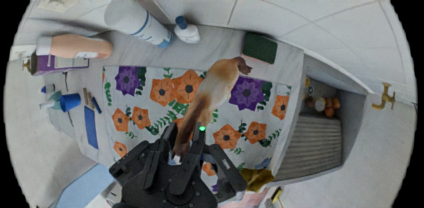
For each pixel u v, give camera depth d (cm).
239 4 17.6
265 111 36.7
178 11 22.6
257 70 33.9
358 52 13.6
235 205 169.7
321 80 59.4
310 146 55.8
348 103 55.4
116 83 34.5
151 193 7.5
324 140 57.4
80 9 11.0
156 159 10.1
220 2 17.9
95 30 25.6
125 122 37.8
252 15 20.8
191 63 33.5
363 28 6.6
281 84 34.7
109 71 33.4
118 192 113.4
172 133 15.3
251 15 20.9
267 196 158.1
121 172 9.2
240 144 39.4
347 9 6.3
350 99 53.5
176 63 33.5
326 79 49.1
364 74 21.6
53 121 42.5
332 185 57.4
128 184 7.9
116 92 35.2
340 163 51.9
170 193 7.7
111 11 10.8
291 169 51.6
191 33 24.2
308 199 78.4
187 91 35.3
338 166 50.5
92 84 34.4
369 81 23.5
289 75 34.0
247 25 26.7
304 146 55.8
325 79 50.3
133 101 36.0
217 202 7.5
